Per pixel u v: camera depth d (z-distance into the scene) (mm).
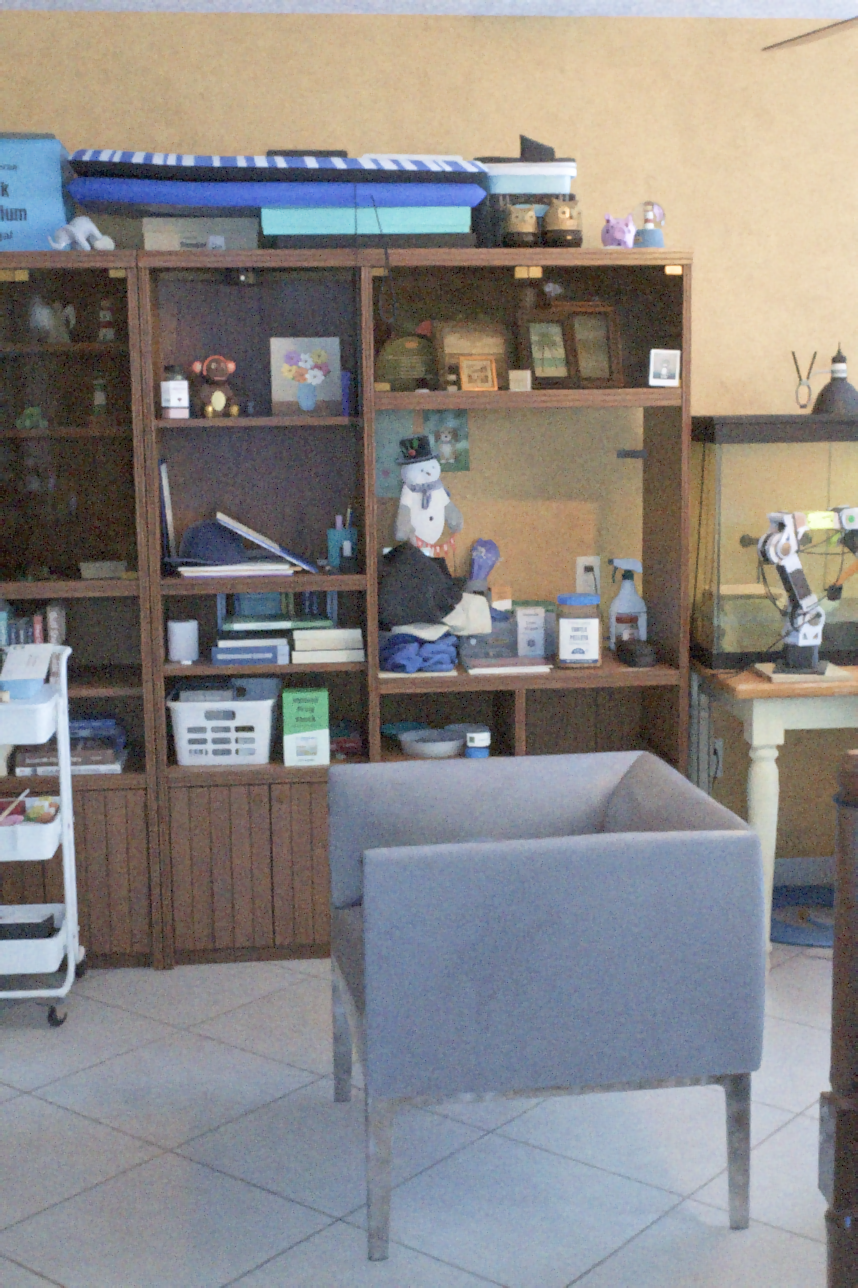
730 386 4723
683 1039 2824
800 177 4658
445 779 3338
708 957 2807
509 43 4523
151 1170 3164
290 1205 3019
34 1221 2972
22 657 4027
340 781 3341
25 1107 3457
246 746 4281
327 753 4280
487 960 2752
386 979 2737
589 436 4702
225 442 4541
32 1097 3506
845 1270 2587
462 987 2753
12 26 4385
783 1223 2929
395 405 4134
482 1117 3379
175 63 4441
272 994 4099
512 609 4597
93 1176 3143
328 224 4115
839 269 4707
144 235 4267
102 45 4415
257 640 4249
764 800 4106
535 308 4576
